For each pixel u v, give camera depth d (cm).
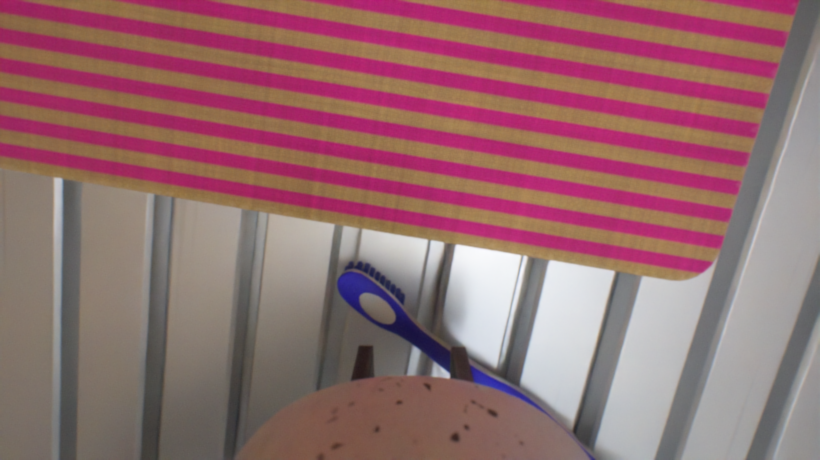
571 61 10.9
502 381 12.0
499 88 11.1
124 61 11.2
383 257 12.2
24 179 12.2
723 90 10.9
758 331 12.3
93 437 13.7
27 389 13.4
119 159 11.7
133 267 12.6
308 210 11.8
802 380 12.5
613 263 11.8
